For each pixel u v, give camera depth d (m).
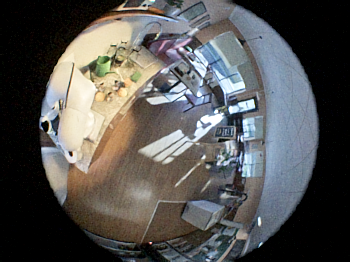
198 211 1.532
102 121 0.418
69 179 0.360
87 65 0.236
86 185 0.606
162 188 1.568
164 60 1.468
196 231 1.835
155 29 0.529
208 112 3.276
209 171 2.726
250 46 1.234
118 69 0.490
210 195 2.802
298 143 0.454
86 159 0.312
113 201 0.855
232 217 3.427
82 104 0.093
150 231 1.025
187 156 2.179
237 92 3.438
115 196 0.918
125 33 0.281
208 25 1.129
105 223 0.487
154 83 1.778
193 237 1.395
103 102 0.435
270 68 0.964
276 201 0.718
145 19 0.233
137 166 1.334
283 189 0.648
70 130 0.068
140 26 0.306
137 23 0.238
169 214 1.507
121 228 0.656
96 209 0.537
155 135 1.668
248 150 5.949
